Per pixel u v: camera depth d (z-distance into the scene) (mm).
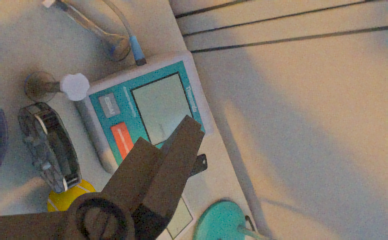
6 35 444
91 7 510
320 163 628
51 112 396
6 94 447
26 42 459
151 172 86
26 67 460
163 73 500
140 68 495
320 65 527
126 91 490
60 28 484
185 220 571
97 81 500
